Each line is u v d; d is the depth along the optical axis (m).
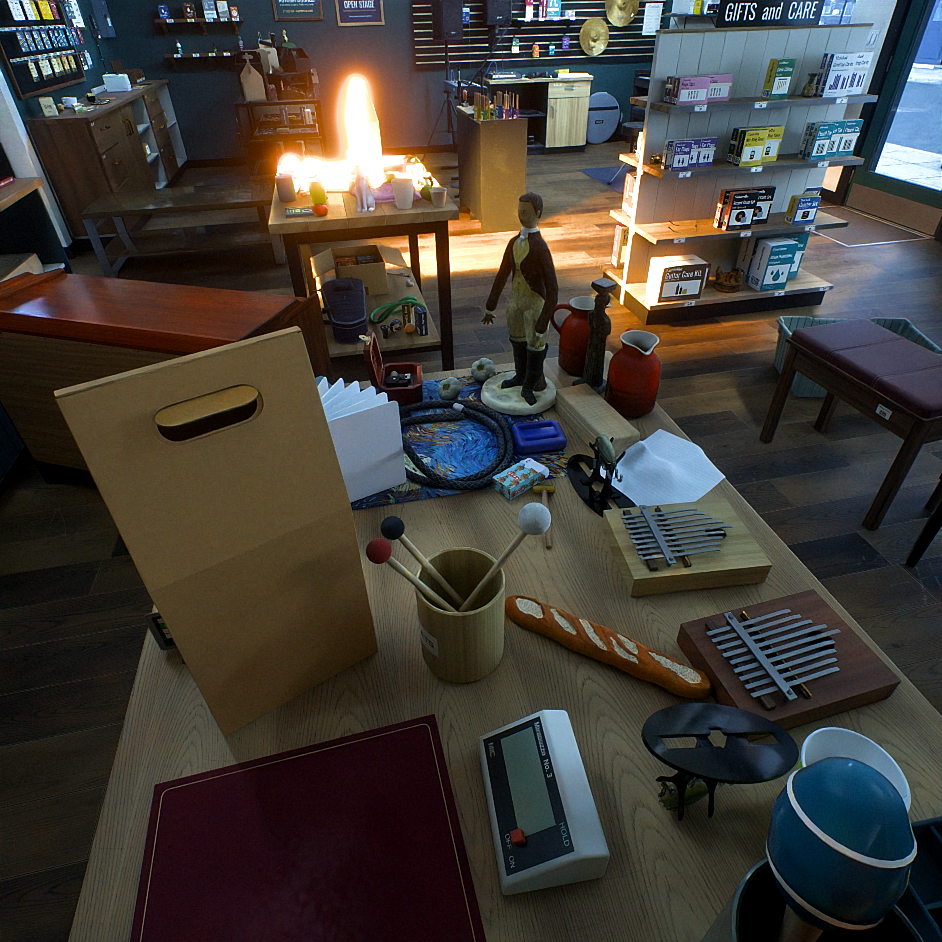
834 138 3.131
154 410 0.451
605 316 1.078
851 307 3.530
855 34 3.002
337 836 0.543
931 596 1.808
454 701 0.651
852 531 2.037
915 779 0.577
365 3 6.600
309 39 6.686
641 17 7.252
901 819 0.325
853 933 0.408
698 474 0.957
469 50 7.063
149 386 0.444
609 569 0.800
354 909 0.498
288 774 0.588
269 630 0.585
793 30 2.928
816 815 0.336
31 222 2.871
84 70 5.328
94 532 2.105
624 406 1.075
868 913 0.328
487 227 4.813
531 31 7.087
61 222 4.432
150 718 0.642
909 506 2.132
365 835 0.543
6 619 1.806
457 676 0.658
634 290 3.462
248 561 0.528
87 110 4.430
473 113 4.676
